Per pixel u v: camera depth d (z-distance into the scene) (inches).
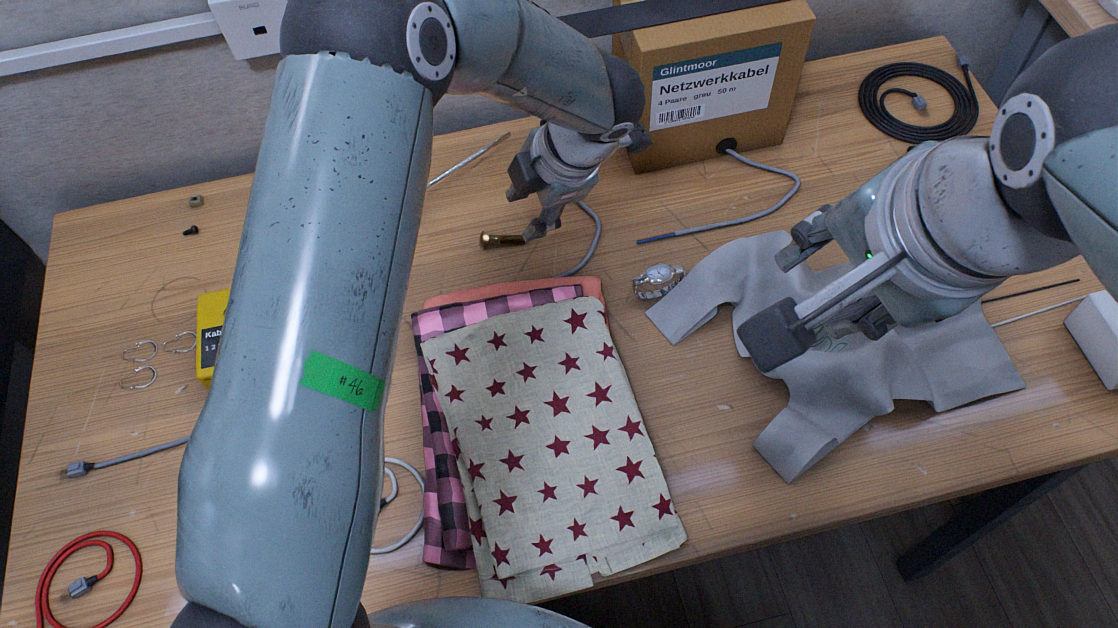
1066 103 9.36
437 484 30.77
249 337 14.94
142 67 36.14
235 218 40.05
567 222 38.97
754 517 31.01
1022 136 9.90
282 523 14.40
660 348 35.09
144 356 36.05
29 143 38.13
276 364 14.76
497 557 29.39
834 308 13.75
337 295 15.09
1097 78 9.18
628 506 30.68
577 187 30.30
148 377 35.47
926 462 31.84
